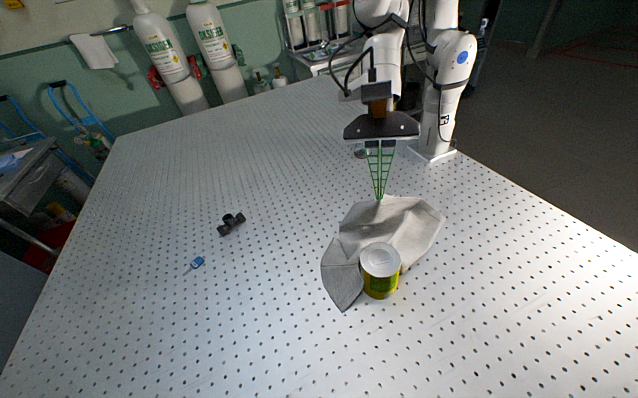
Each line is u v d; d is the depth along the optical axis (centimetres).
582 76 269.7
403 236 56.9
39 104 168.1
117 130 195.0
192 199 82.7
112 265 66.8
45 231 149.1
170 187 89.9
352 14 206.7
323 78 150.3
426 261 53.6
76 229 80.6
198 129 123.8
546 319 42.4
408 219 58.6
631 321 40.4
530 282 47.2
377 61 42.1
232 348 46.9
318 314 49.6
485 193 64.8
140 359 48.0
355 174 78.9
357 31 214.2
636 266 46.3
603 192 156.7
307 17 183.1
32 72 157.3
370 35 48.0
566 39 322.0
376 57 42.1
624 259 47.6
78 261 69.9
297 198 74.9
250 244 64.7
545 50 319.1
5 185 105.1
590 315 41.9
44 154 129.9
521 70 304.4
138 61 173.6
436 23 58.1
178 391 43.2
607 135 194.7
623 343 38.6
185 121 134.4
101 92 176.6
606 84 250.0
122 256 68.7
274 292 53.8
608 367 36.8
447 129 71.8
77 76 166.5
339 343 44.7
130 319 54.5
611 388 35.2
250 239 65.9
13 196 105.9
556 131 208.1
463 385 37.9
